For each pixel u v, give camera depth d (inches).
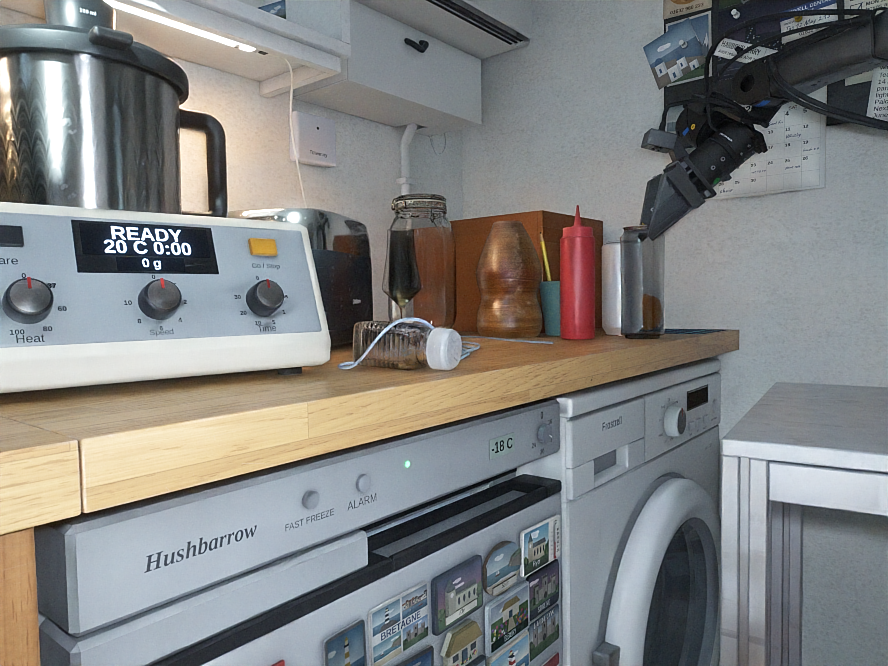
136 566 14.90
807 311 44.82
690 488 39.49
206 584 16.28
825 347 44.23
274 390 18.91
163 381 21.56
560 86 55.97
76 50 21.82
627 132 52.37
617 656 32.59
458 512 27.21
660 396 38.93
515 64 58.73
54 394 18.84
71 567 13.89
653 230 37.81
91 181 22.54
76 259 18.47
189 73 41.15
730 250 47.82
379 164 54.37
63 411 15.78
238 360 20.80
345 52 40.34
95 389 19.80
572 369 27.82
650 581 34.20
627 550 34.91
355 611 20.26
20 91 21.90
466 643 23.95
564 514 30.73
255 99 44.93
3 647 11.98
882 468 21.30
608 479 33.56
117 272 19.06
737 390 47.99
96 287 18.59
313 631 18.97
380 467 21.00
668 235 50.67
